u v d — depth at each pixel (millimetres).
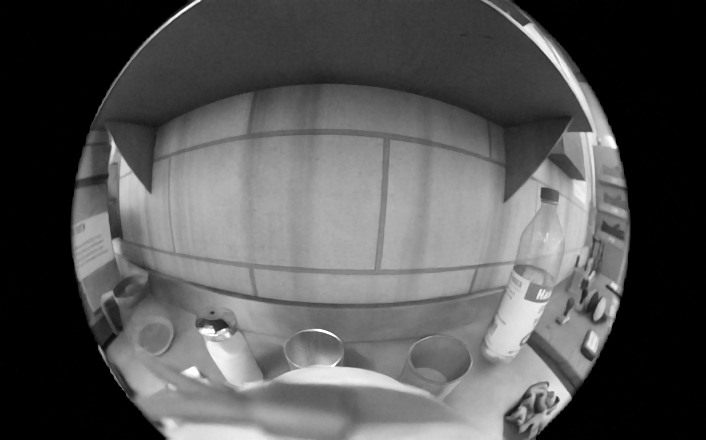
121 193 201
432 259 287
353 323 283
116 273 122
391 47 119
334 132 236
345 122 233
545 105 92
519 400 81
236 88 181
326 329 284
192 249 259
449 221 275
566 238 326
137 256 249
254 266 272
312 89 217
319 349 224
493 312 313
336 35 104
